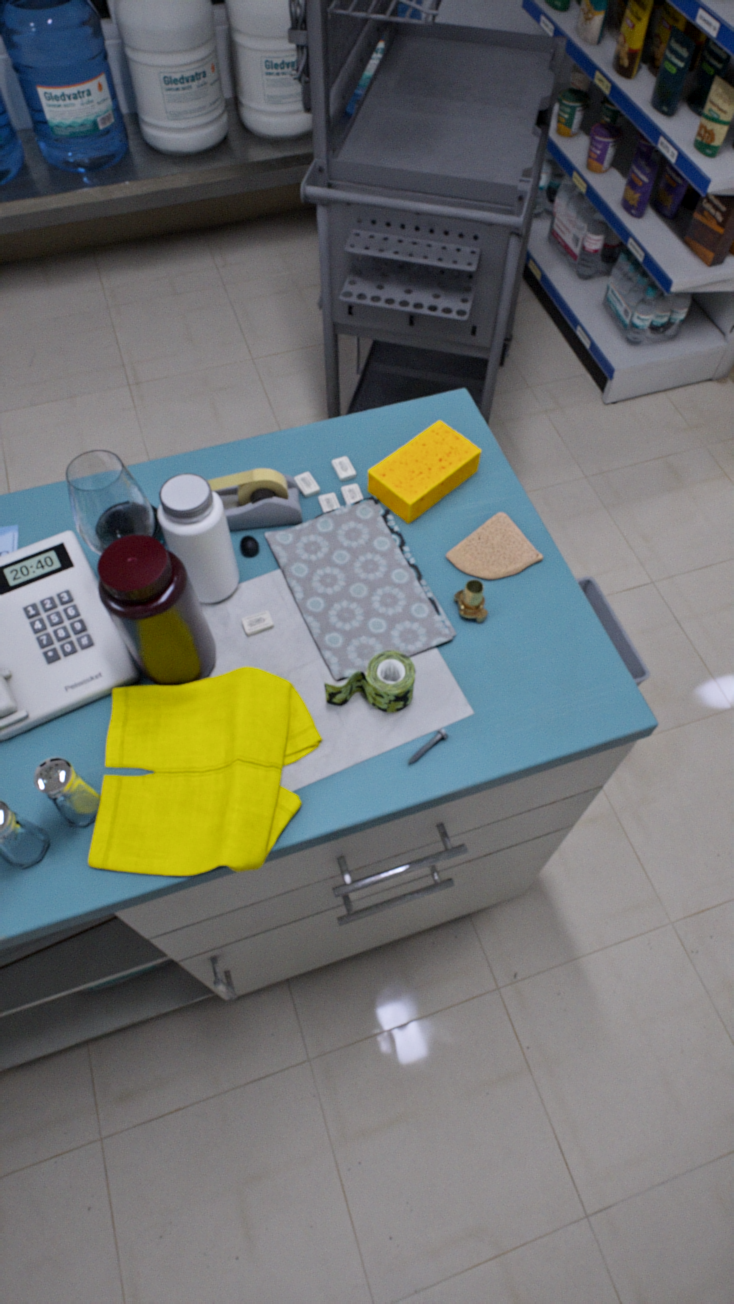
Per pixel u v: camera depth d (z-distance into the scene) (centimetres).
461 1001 158.3
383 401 225.8
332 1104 148.9
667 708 192.5
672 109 202.1
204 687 89.5
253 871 86.7
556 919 166.7
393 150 161.8
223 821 80.7
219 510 87.3
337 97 152.4
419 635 95.5
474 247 160.5
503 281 165.8
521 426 240.9
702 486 229.5
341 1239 138.4
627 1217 140.6
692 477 231.2
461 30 183.8
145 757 86.8
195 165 235.5
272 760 85.2
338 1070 151.8
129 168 234.2
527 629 96.8
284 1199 141.3
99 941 118.6
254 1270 136.1
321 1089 150.1
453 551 101.7
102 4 232.0
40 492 106.9
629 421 242.6
